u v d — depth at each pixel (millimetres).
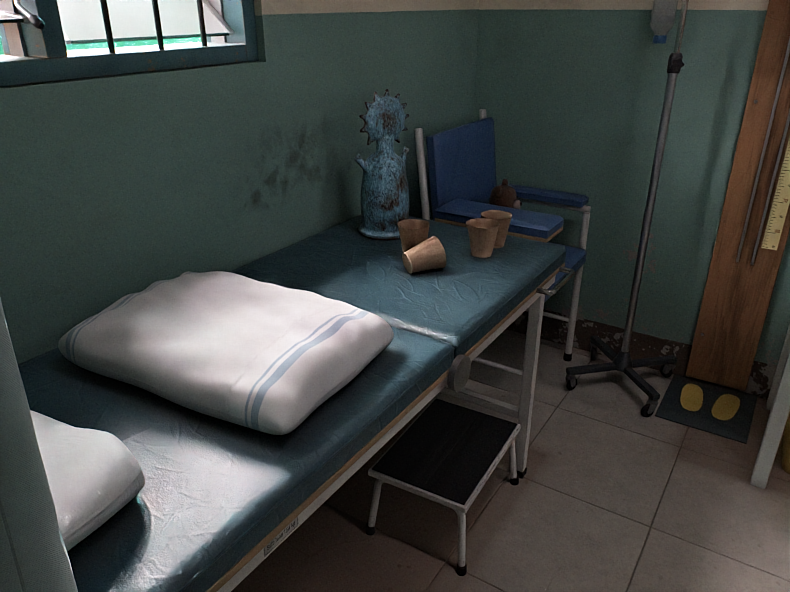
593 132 2261
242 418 920
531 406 1796
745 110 1967
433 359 1149
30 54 1137
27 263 1144
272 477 859
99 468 750
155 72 1290
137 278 1348
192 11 1429
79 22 1205
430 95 2183
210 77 1389
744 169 2025
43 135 1116
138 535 766
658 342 2403
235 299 1154
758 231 2065
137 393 1049
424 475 1589
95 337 1059
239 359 958
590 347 2564
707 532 1695
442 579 1560
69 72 1149
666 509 1772
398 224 1585
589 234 2401
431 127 2238
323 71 1694
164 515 797
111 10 1276
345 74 1774
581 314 2535
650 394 2133
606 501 1801
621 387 2333
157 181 1335
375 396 1034
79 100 1156
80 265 1231
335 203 1870
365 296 1385
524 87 2339
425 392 1139
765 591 1525
